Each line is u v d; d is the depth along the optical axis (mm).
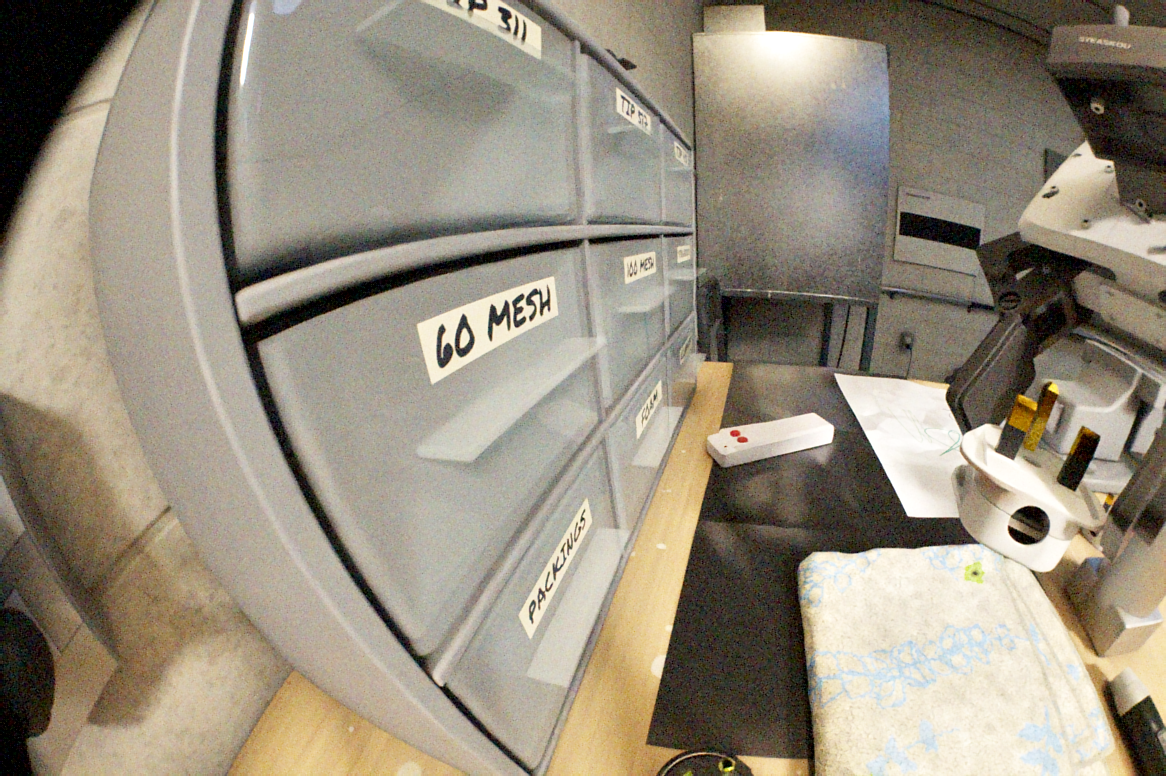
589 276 151
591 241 261
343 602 53
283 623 78
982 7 862
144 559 68
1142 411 252
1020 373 106
